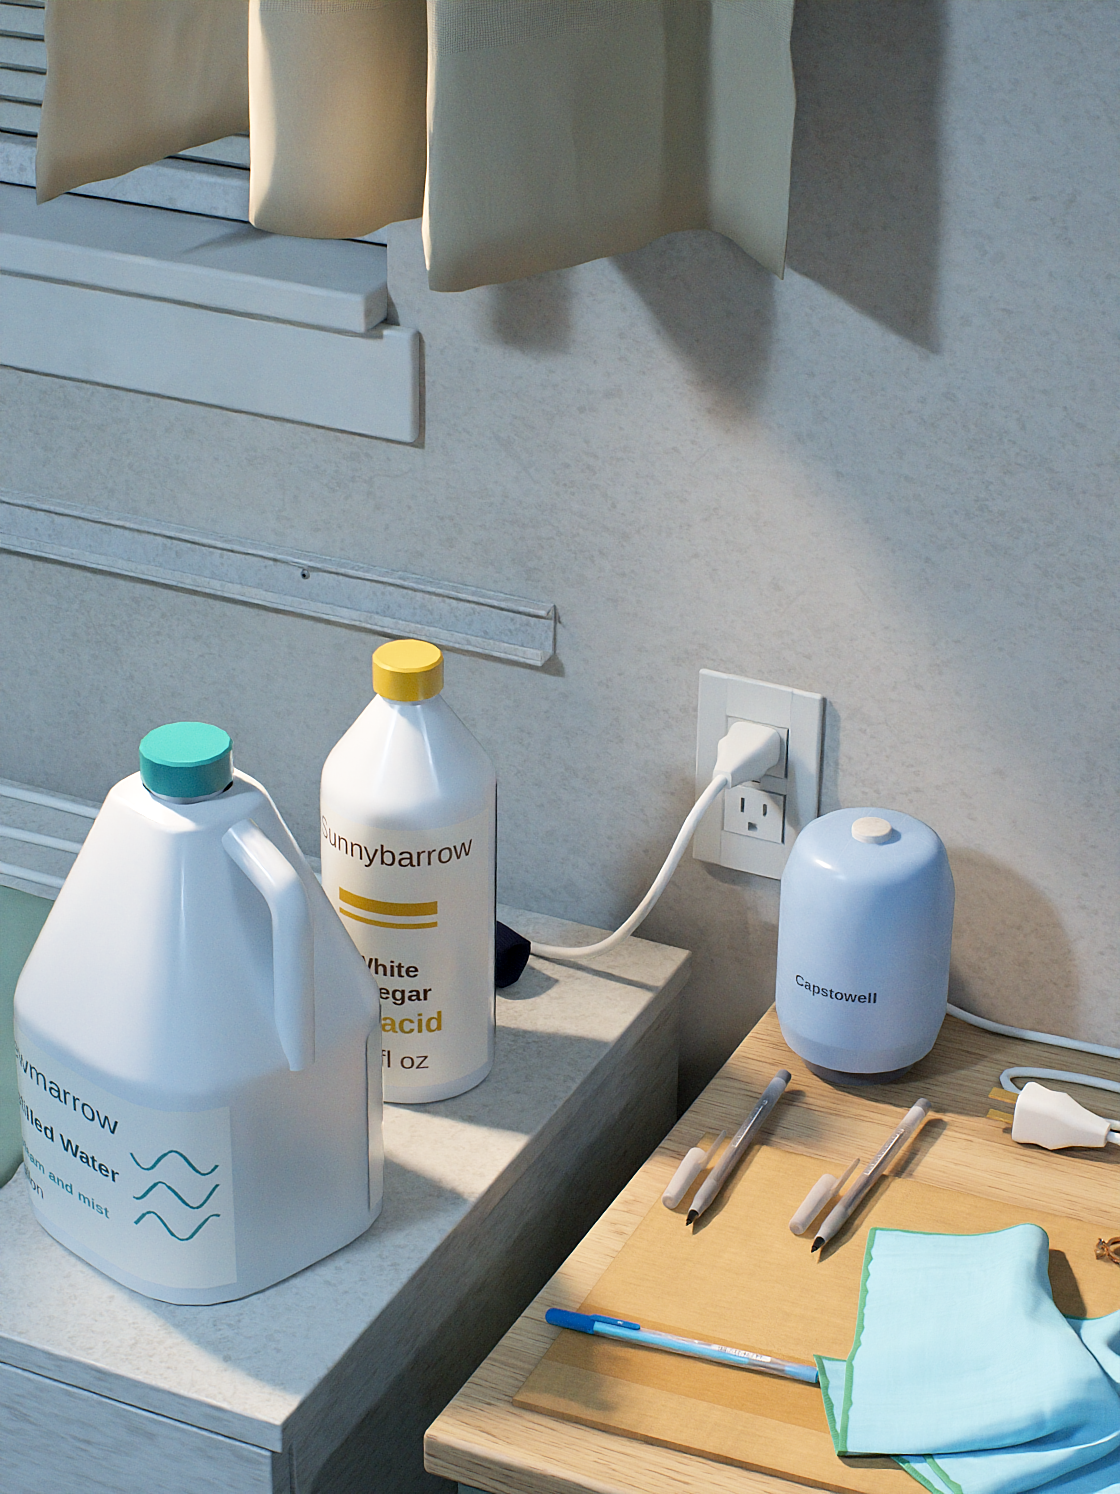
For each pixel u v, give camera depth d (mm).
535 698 2004
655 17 1723
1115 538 1815
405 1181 1800
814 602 1904
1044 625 1853
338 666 2052
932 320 1808
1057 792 1890
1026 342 1791
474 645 1986
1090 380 1784
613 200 1740
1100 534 1817
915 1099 1869
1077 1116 1817
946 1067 1896
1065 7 1707
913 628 1886
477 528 1974
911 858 1827
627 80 1721
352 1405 1714
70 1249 1738
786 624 1917
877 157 1783
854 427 1851
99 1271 1728
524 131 1688
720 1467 1604
